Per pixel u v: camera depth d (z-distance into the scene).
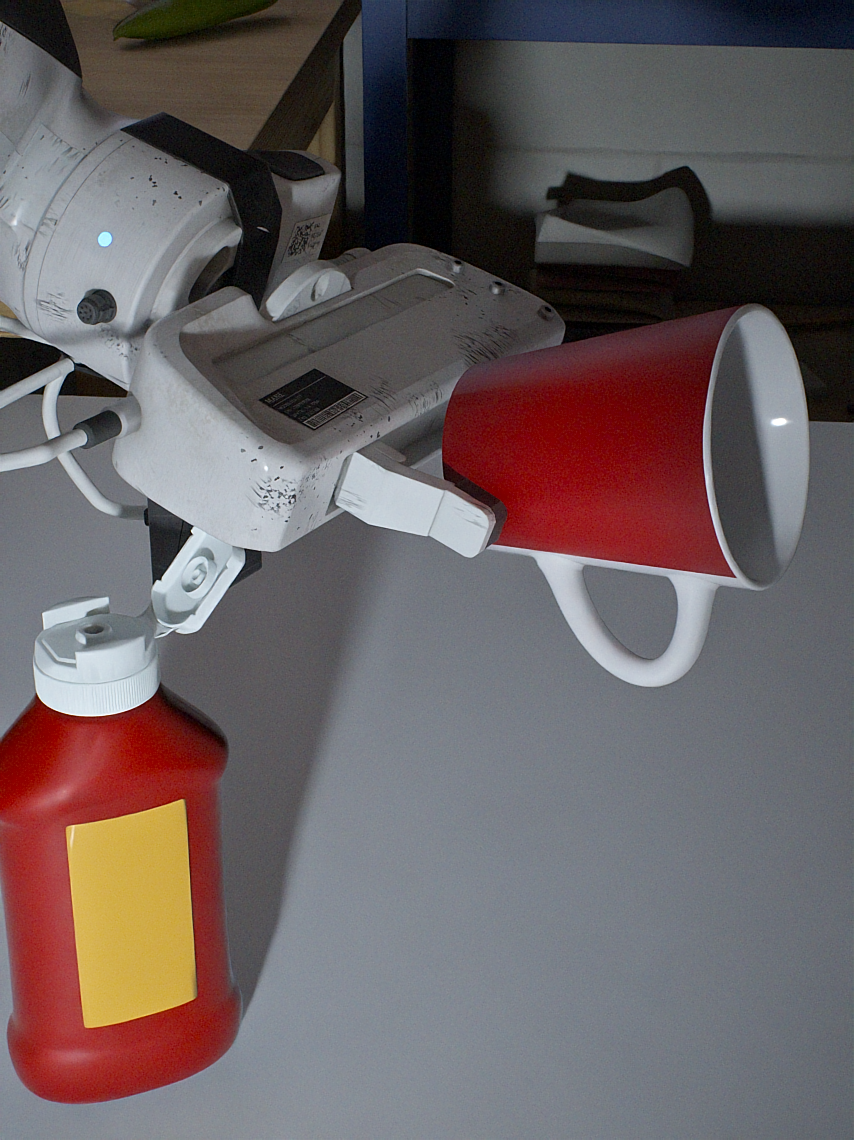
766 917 0.838
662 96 2.058
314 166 0.786
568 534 0.664
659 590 1.088
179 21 1.682
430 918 0.837
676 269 1.845
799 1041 0.771
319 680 1.005
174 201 0.709
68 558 1.120
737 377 0.693
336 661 1.021
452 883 0.858
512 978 0.803
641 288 1.870
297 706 0.984
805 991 0.797
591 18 1.634
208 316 0.672
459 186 2.121
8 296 0.740
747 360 0.687
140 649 0.672
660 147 2.082
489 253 2.151
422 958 0.814
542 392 0.661
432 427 0.735
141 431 0.656
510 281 2.162
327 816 0.902
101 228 0.709
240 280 0.738
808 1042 0.770
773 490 0.697
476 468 0.672
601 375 0.650
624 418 0.638
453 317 0.751
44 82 0.688
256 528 0.641
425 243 2.144
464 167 2.112
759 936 0.827
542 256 1.860
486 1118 0.734
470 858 0.874
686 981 0.802
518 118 2.083
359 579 1.099
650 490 0.634
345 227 2.154
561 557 0.681
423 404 0.694
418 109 2.074
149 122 0.740
